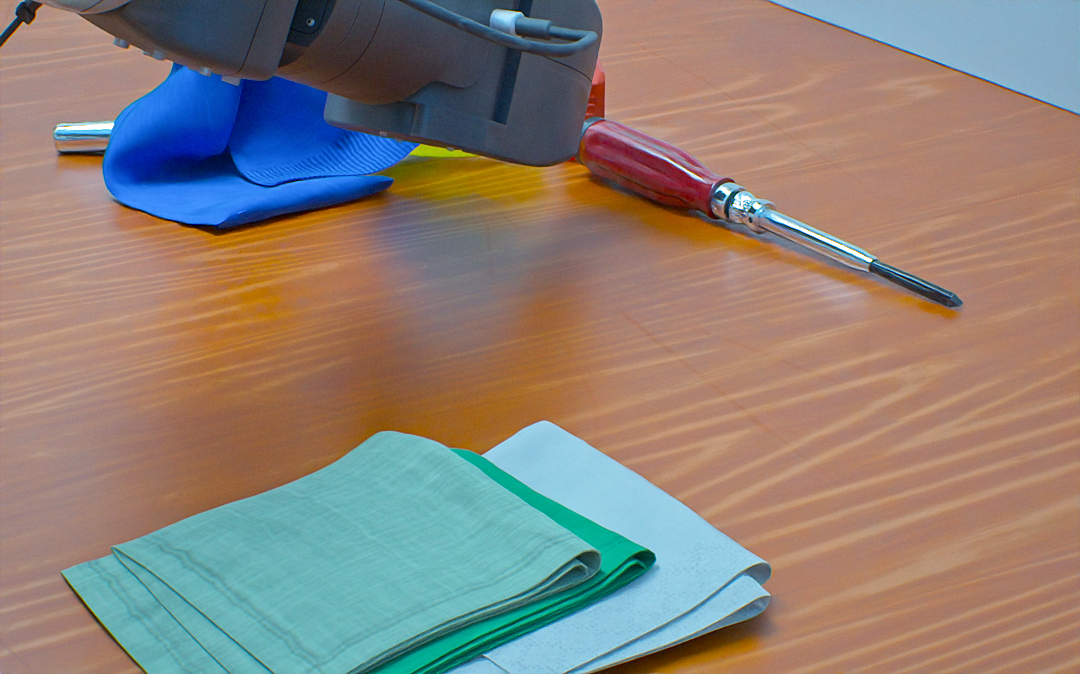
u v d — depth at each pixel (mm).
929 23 1184
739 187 939
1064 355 817
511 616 615
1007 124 1083
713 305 863
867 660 617
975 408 774
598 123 994
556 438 707
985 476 724
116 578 652
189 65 731
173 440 750
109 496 711
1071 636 629
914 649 623
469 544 644
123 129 980
